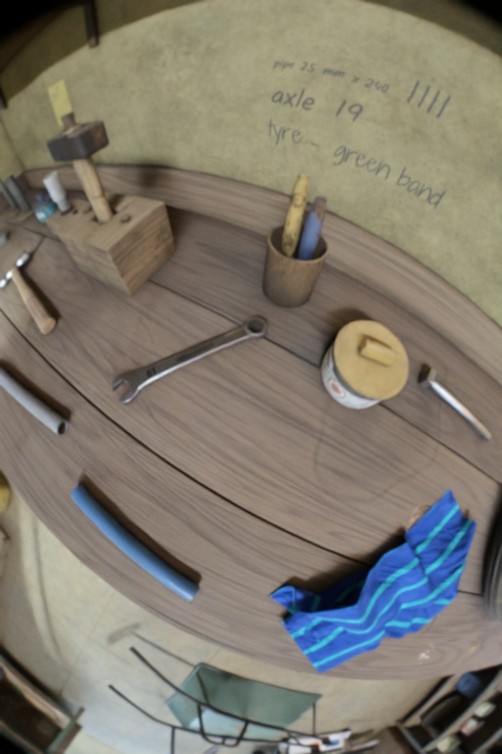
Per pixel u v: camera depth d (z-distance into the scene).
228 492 0.288
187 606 0.234
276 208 0.350
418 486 0.302
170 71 0.153
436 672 0.178
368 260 0.352
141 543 0.249
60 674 0.489
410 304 0.376
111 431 0.297
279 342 0.352
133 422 0.303
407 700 0.572
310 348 0.352
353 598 0.246
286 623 0.223
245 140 0.266
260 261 0.397
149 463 0.290
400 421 0.330
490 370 0.361
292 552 0.269
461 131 0.114
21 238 0.412
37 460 0.270
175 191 0.395
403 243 0.308
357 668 0.202
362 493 0.296
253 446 0.307
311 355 0.349
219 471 0.294
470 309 0.301
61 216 0.366
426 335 0.380
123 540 0.236
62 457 0.278
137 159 0.357
